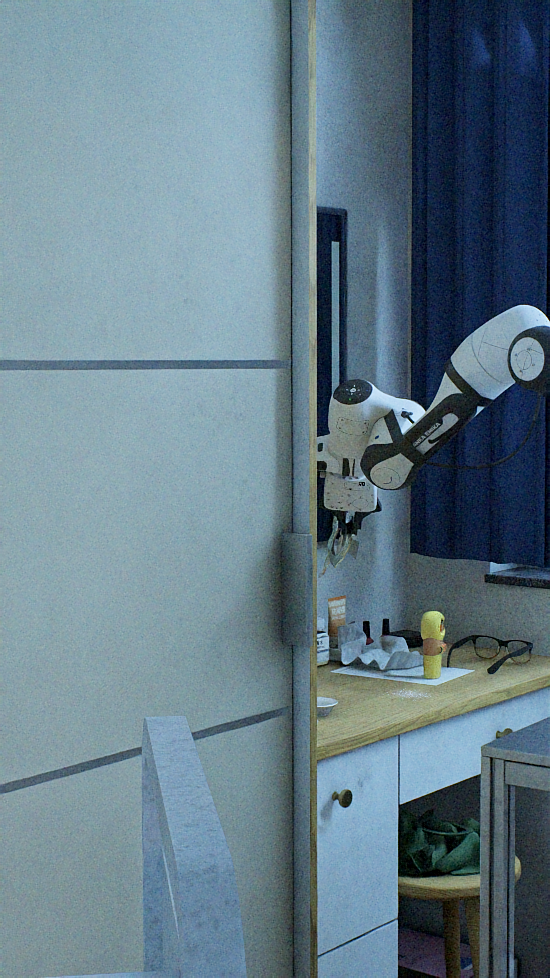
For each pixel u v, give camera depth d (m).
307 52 2.137
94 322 1.890
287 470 2.192
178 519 2.023
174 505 2.015
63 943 1.900
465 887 2.762
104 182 1.891
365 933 2.615
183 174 1.998
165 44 1.961
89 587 1.905
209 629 2.080
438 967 3.204
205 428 2.054
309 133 2.146
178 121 1.986
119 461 1.934
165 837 0.760
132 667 1.970
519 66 3.053
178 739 0.902
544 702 3.036
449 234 3.211
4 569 1.799
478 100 3.125
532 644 3.086
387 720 2.626
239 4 2.065
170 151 1.977
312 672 2.211
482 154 3.135
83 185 1.865
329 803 2.509
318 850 2.493
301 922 2.246
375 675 3.002
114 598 1.939
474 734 2.842
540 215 3.073
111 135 1.896
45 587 1.849
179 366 2.009
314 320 2.175
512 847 2.351
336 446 2.780
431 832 2.873
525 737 2.387
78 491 1.883
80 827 1.913
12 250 1.784
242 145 2.084
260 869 2.189
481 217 3.146
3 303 1.778
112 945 1.967
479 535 3.201
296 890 2.249
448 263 3.215
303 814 2.231
